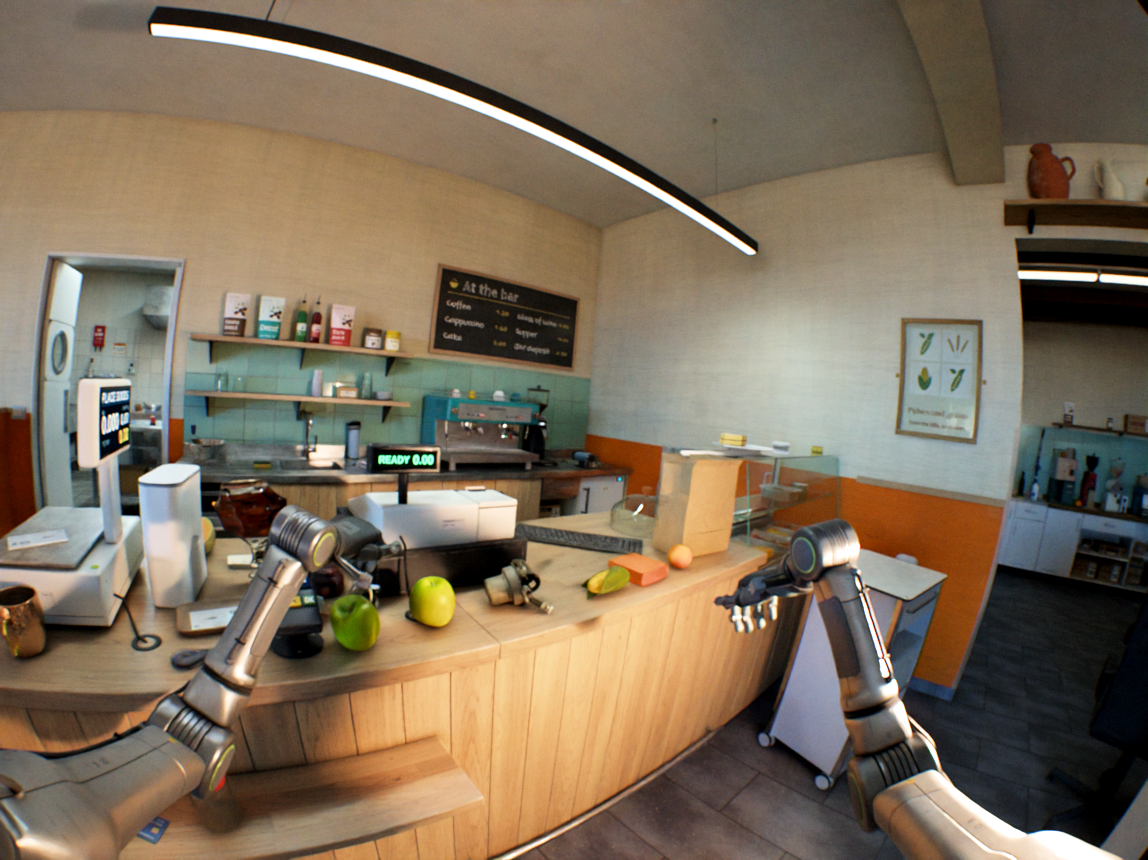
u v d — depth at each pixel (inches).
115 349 165.43
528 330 139.93
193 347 83.60
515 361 138.07
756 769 53.33
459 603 36.79
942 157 63.01
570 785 39.97
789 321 99.41
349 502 46.71
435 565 38.49
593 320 156.90
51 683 12.40
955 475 66.92
